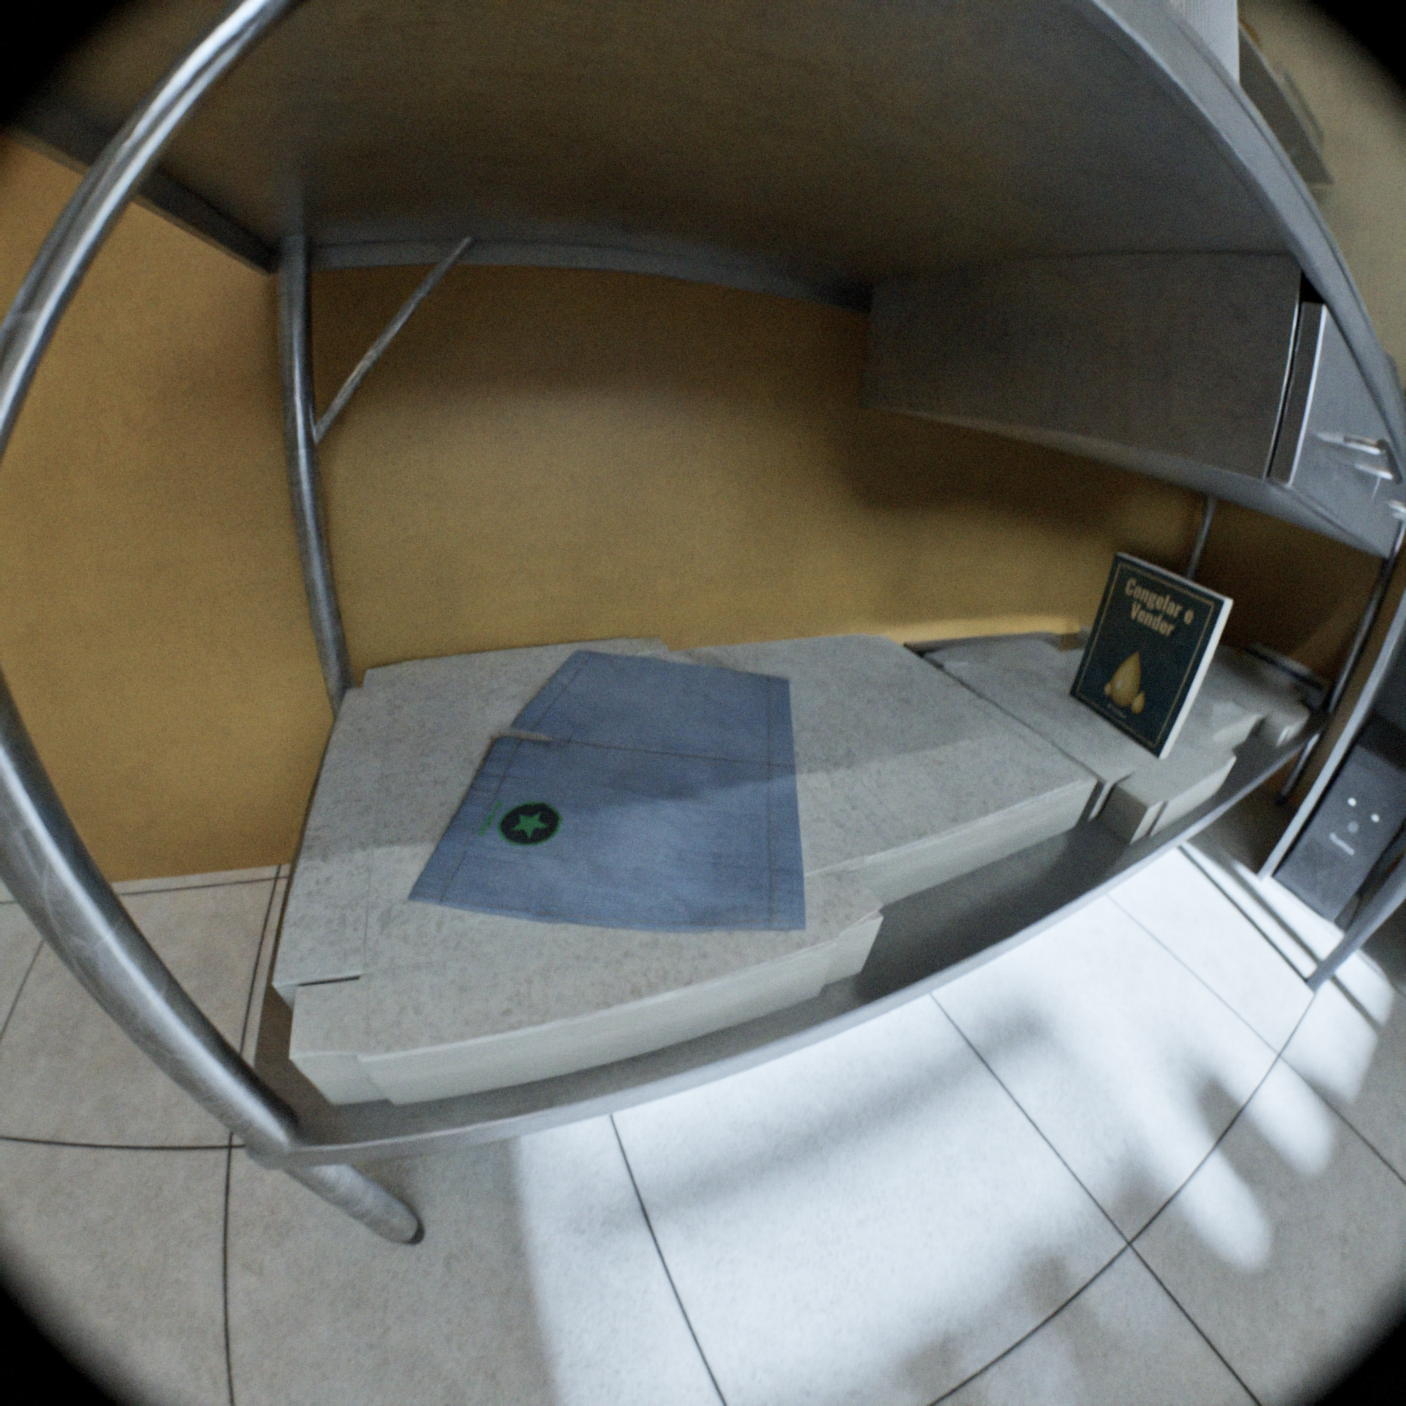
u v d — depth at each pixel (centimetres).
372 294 49.8
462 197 36.7
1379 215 54.6
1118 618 65.7
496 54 17.1
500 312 56.8
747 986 33.7
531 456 67.0
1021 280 42.0
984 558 105.9
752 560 86.7
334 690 62.1
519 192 37.0
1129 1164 45.6
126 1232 26.0
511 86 20.4
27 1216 20.3
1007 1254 39.1
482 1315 32.6
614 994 30.4
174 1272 25.2
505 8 13.6
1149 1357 25.4
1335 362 23.2
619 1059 32.8
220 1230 31.2
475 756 49.6
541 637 79.4
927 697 67.9
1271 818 108.0
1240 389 27.6
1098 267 34.6
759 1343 33.1
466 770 47.7
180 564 53.5
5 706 10.5
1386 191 49.6
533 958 31.9
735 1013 35.0
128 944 15.3
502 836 40.6
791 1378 30.0
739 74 20.0
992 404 49.3
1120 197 23.9
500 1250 38.6
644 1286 37.5
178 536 52.0
